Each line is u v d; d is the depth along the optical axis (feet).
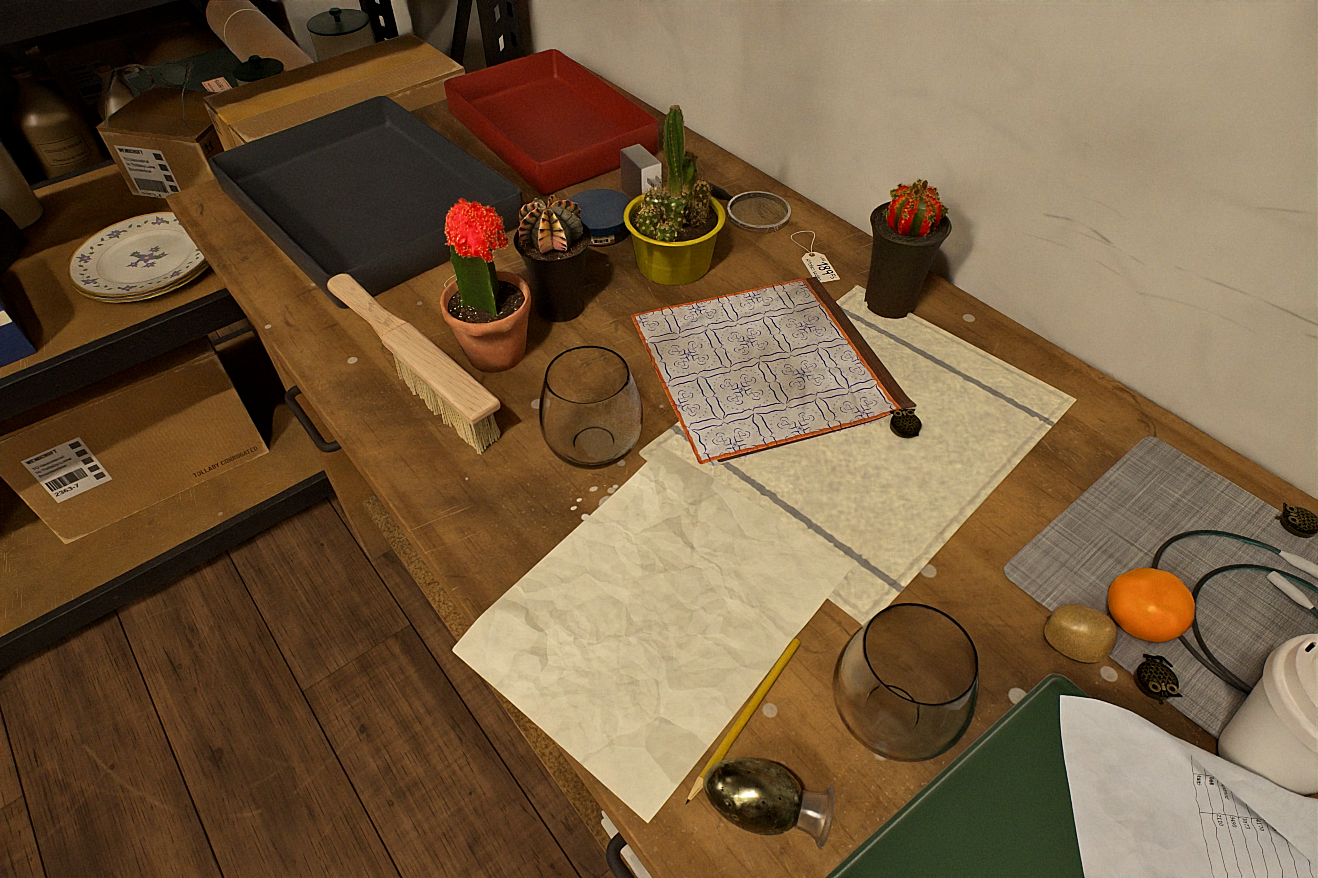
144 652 5.308
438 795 4.686
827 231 3.498
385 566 5.713
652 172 3.535
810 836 1.909
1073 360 2.950
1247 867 1.807
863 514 2.503
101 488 5.386
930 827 1.906
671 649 2.225
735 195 3.692
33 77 7.939
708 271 3.328
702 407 2.799
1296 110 2.162
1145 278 2.697
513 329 2.804
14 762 4.852
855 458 2.654
